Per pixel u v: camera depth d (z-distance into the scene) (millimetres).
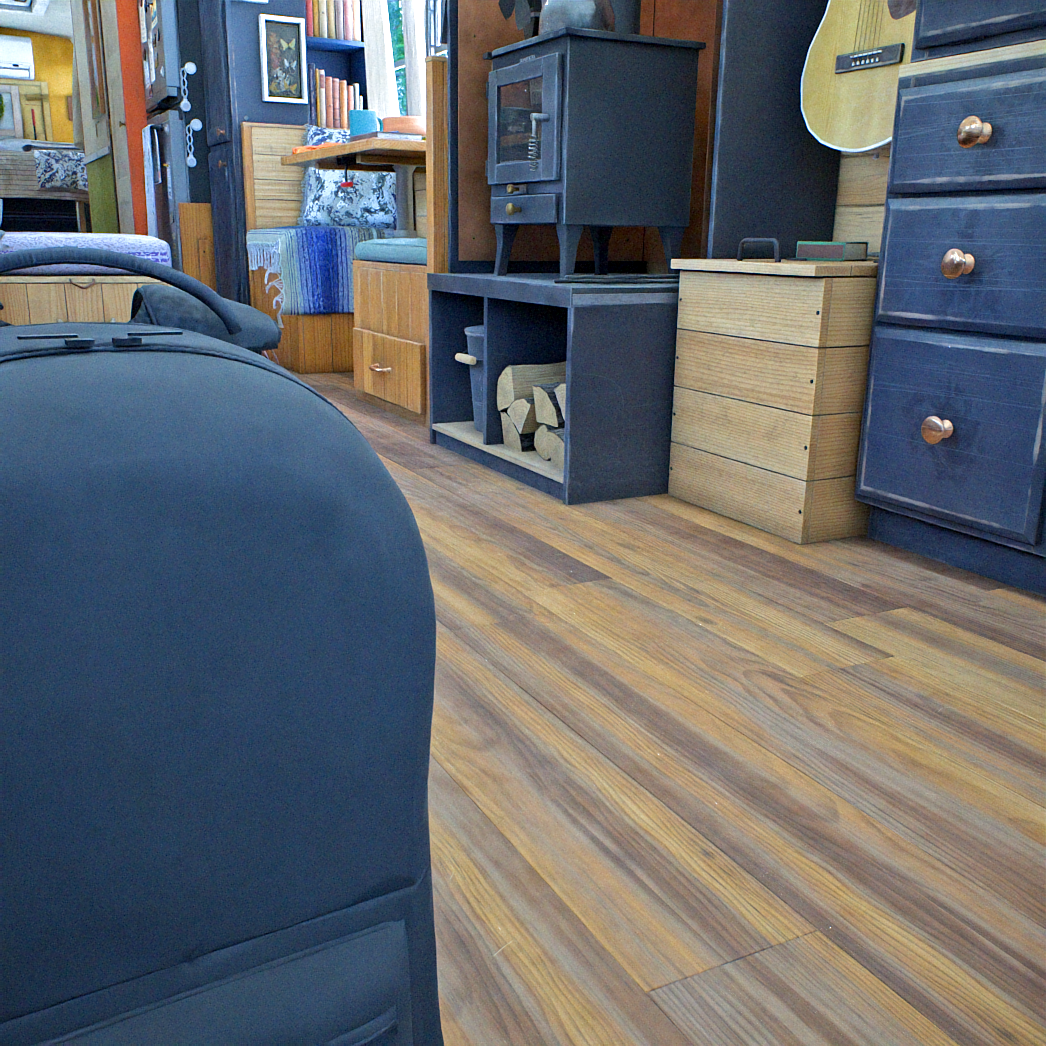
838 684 1202
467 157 2379
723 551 1706
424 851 503
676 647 1303
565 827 903
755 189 2004
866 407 1695
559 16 1999
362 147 2967
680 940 760
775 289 1735
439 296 2457
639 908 796
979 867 856
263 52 4004
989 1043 669
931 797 961
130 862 419
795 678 1216
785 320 1721
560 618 1396
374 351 2983
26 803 394
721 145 1946
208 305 507
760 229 2032
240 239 4165
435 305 2458
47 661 390
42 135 8342
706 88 2364
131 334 430
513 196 2214
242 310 535
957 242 1504
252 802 443
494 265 2506
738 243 2016
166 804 424
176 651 414
